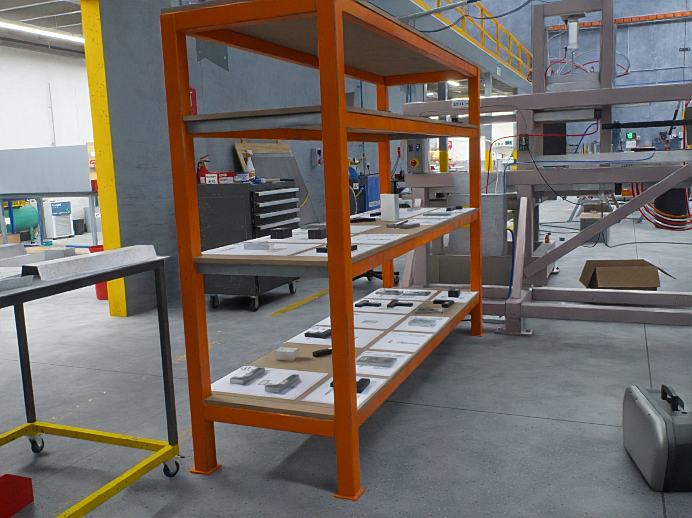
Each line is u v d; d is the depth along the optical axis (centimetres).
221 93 611.1
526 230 445.2
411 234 272.4
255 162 645.4
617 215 415.9
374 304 373.7
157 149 529.2
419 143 457.4
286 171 696.7
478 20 2412.0
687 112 511.5
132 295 505.7
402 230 288.5
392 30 246.2
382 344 296.8
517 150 439.6
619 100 411.5
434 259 547.3
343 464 217.8
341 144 202.2
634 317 380.3
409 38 265.5
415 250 458.4
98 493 203.2
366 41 285.2
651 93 404.1
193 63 570.7
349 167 808.1
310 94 783.0
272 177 665.6
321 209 818.1
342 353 211.7
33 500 225.4
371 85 969.2
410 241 272.4
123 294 497.5
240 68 640.2
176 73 219.9
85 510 196.8
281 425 224.9
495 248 437.7
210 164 597.2
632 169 414.5
